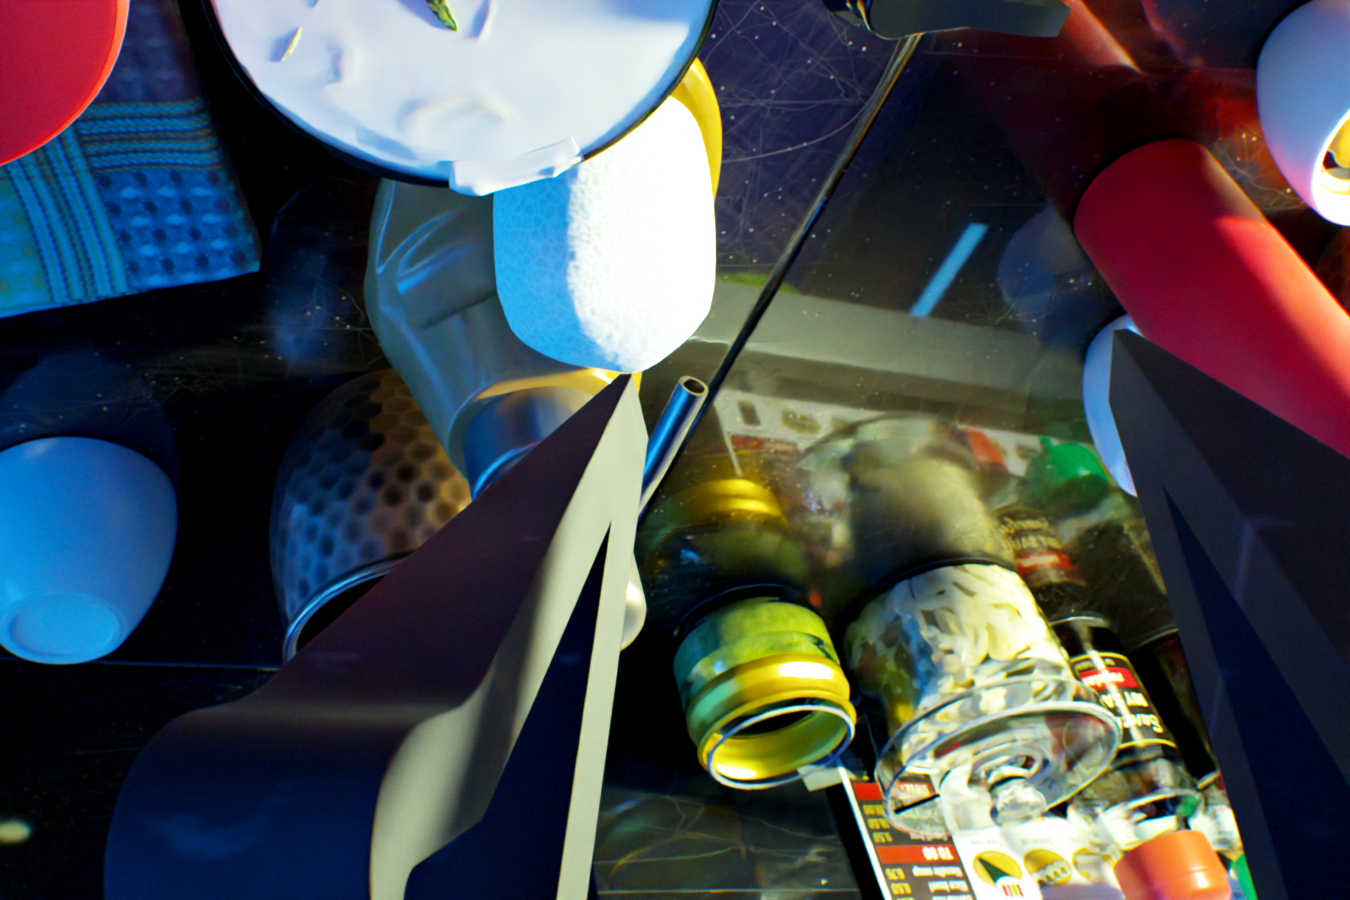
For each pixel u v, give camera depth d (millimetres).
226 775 93
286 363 451
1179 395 130
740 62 405
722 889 594
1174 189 447
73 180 371
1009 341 525
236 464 480
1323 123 403
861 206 457
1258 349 402
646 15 241
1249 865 124
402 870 93
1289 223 512
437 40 235
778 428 532
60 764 587
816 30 403
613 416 144
